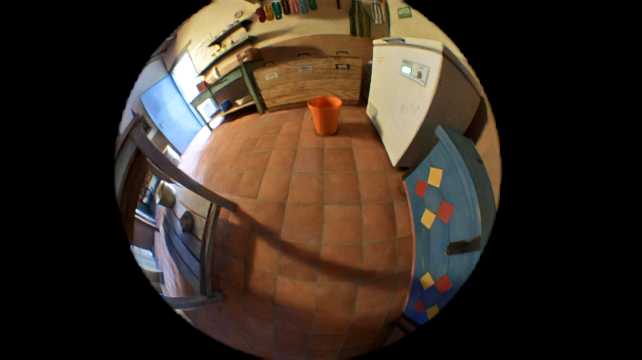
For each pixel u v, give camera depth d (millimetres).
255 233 546
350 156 749
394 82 394
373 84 668
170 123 1020
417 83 225
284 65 794
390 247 387
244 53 729
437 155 239
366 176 645
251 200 671
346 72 807
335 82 929
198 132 2008
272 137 1008
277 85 1000
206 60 710
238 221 595
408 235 388
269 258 457
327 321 190
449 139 159
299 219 569
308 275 390
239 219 602
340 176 676
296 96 1124
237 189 738
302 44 852
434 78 118
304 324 184
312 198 626
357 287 306
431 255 161
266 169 796
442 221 175
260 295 314
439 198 219
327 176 690
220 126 1599
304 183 687
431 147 270
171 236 340
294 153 840
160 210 733
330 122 767
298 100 1169
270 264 436
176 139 1294
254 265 432
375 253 394
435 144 242
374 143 786
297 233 527
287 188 684
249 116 1462
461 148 121
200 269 255
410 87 284
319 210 581
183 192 592
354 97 1043
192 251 308
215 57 697
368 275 333
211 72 971
